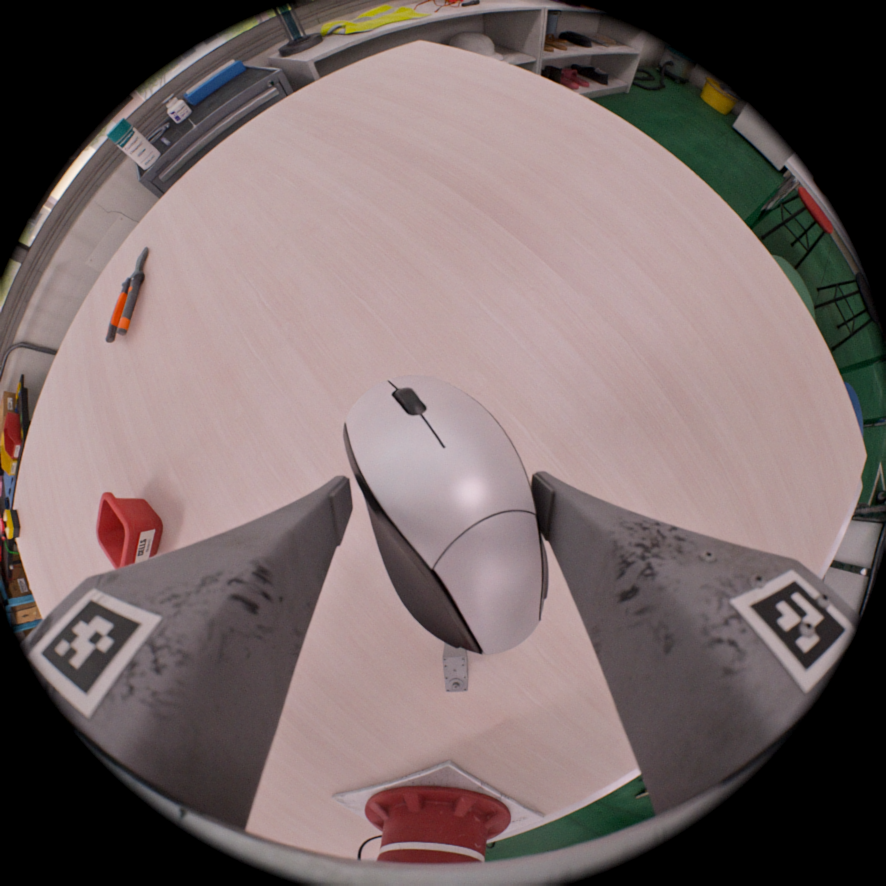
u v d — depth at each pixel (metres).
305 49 0.476
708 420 0.275
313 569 0.067
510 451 0.087
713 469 0.271
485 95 0.332
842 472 0.235
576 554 0.066
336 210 0.334
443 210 0.319
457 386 0.304
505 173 0.316
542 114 0.319
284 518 0.064
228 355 0.333
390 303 0.316
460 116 0.331
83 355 0.383
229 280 0.343
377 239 0.324
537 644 0.280
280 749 0.296
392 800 0.257
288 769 0.293
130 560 0.276
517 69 0.334
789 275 0.580
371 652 0.295
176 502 0.330
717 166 1.052
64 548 0.367
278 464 0.317
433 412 0.090
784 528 0.251
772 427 0.263
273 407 0.322
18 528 0.404
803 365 0.258
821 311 0.929
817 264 0.931
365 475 0.087
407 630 0.294
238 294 0.339
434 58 0.354
